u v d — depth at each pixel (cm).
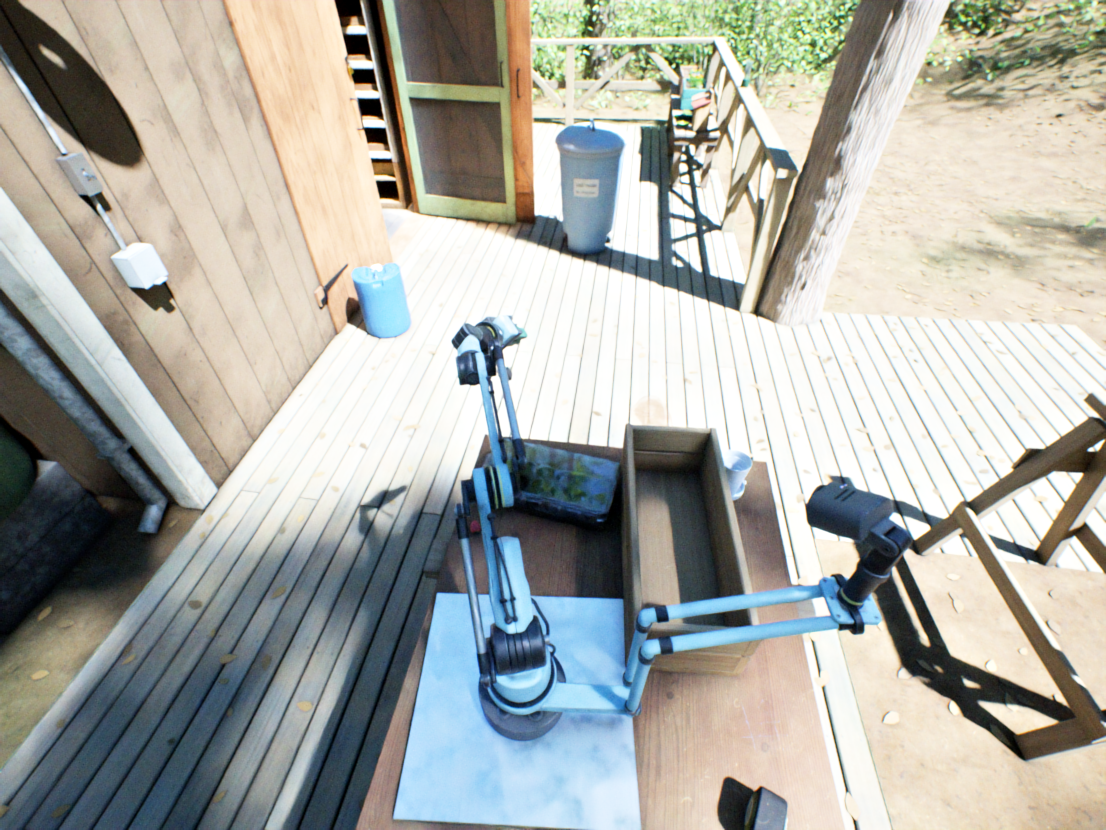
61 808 152.7
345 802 151.1
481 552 120.6
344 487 236.5
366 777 155.3
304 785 154.3
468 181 423.3
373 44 385.0
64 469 202.9
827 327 318.1
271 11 240.3
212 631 188.7
